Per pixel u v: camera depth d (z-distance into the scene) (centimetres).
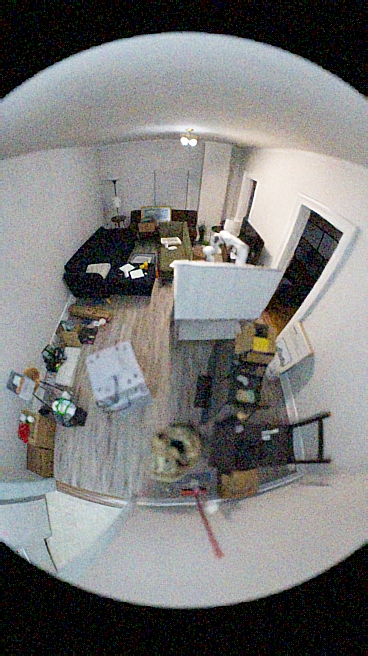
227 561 22.8
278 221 220.6
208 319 196.4
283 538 29.9
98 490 121.7
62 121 46.3
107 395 124.7
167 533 57.8
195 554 32.6
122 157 285.6
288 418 190.2
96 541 31.7
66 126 60.0
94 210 332.0
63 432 159.4
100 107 46.4
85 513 94.7
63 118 42.0
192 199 394.9
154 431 179.4
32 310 178.2
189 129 146.5
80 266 271.6
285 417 191.4
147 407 197.3
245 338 183.3
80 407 185.1
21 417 124.4
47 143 83.5
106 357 145.5
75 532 67.3
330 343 139.9
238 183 347.1
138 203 393.5
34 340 181.8
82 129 85.2
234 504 102.2
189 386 218.3
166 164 315.1
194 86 32.2
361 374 94.9
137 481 138.1
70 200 225.8
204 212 397.8
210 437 178.3
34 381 143.0
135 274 280.0
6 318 129.0
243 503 100.2
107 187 343.8
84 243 285.6
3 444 83.1
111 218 378.3
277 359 211.8
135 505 104.8
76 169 207.7
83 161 218.3
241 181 327.7
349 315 115.0
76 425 160.0
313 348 166.6
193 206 411.0
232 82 23.1
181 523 73.9
